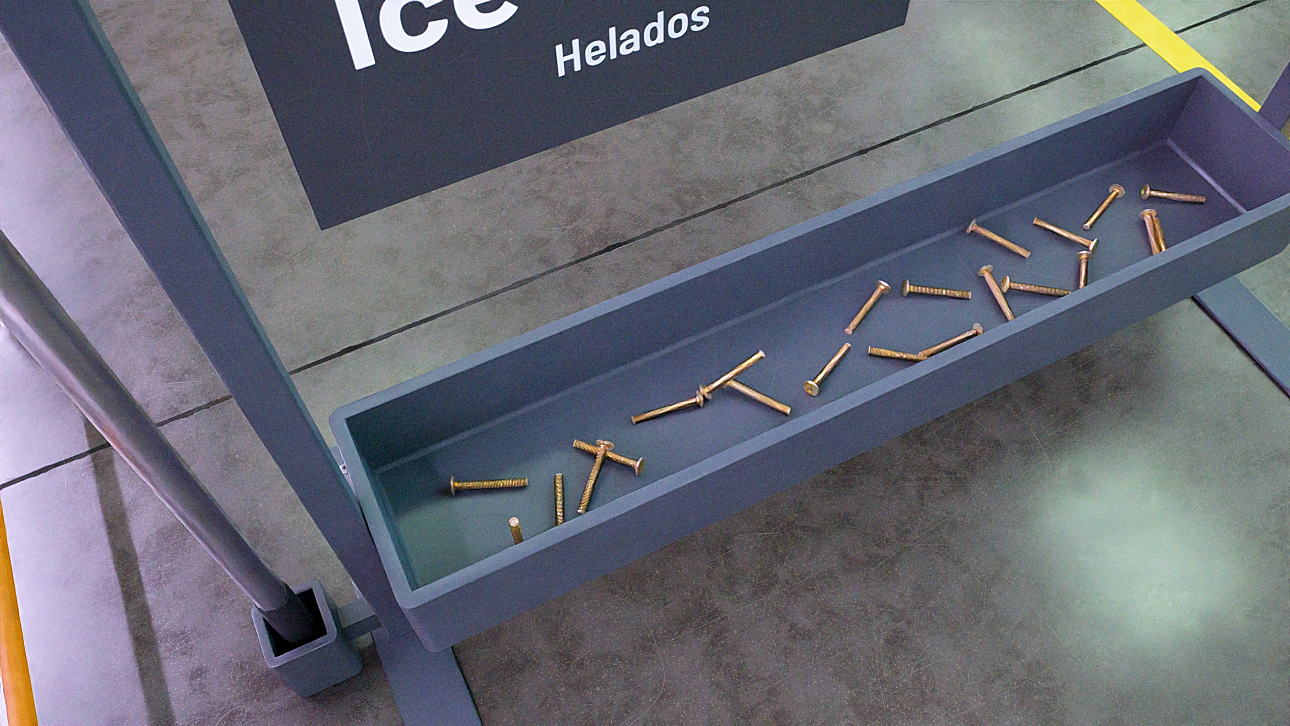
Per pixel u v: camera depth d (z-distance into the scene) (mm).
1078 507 984
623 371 917
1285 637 909
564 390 903
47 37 373
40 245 1180
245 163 1249
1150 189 1020
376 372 1077
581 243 1172
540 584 775
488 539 828
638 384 909
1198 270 922
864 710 879
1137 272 863
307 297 1133
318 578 950
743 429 883
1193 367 1072
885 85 1316
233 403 1057
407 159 516
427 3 452
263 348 553
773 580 946
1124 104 977
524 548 729
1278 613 922
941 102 1298
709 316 923
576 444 868
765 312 952
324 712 882
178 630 923
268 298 1133
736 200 1207
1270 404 1046
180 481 614
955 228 1005
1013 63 1338
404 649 907
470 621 768
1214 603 928
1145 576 944
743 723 875
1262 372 1067
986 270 963
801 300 959
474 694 890
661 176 1229
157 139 443
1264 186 984
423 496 850
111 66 394
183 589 945
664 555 961
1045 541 964
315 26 436
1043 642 911
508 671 901
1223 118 997
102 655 910
